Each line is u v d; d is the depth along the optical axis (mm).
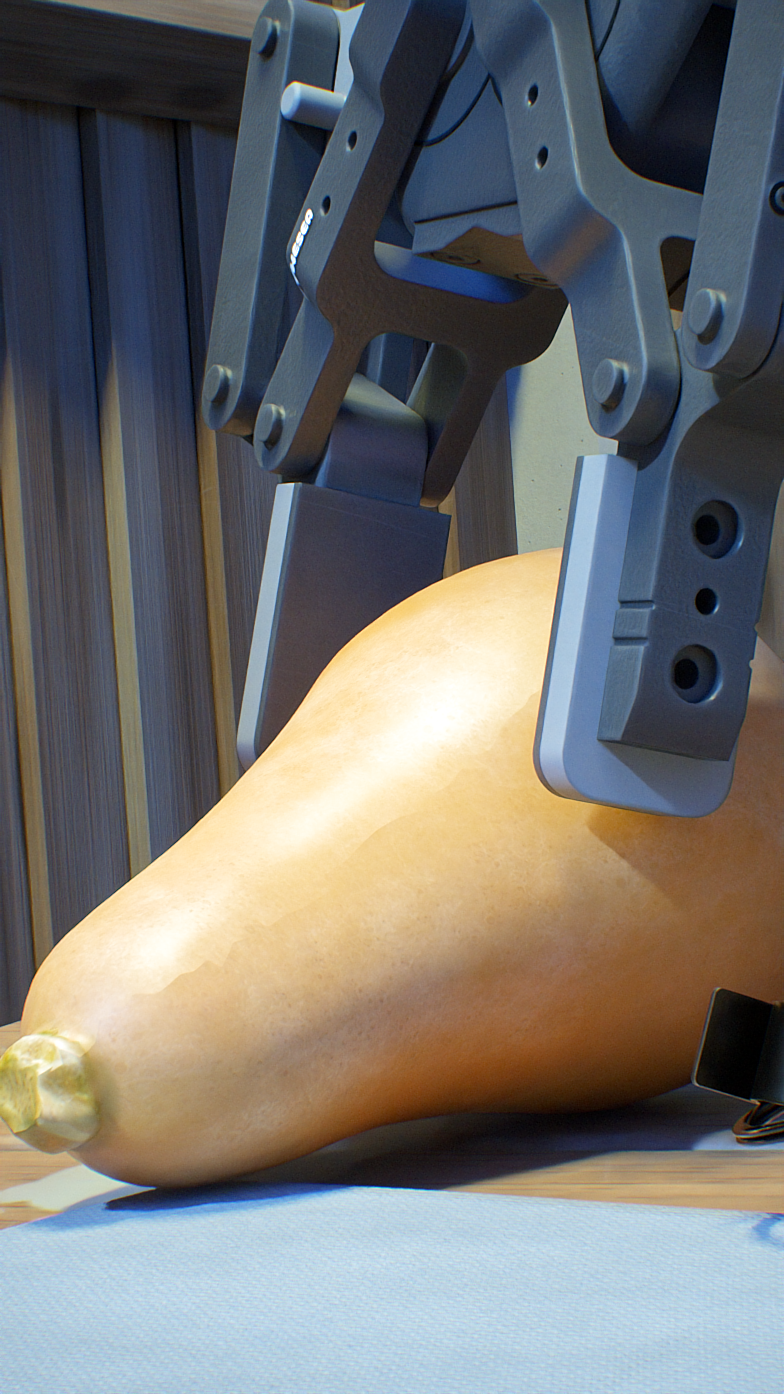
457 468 522
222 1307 371
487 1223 404
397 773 449
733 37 433
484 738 454
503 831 448
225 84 1925
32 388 1773
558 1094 466
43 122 1801
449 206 487
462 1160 457
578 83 456
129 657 1850
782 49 424
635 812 455
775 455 443
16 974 1747
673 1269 374
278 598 510
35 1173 468
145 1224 416
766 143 424
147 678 1863
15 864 1753
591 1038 457
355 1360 345
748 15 431
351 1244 398
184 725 1909
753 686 469
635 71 457
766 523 445
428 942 439
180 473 1922
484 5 469
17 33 1714
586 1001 453
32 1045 420
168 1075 418
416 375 2207
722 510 445
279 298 531
